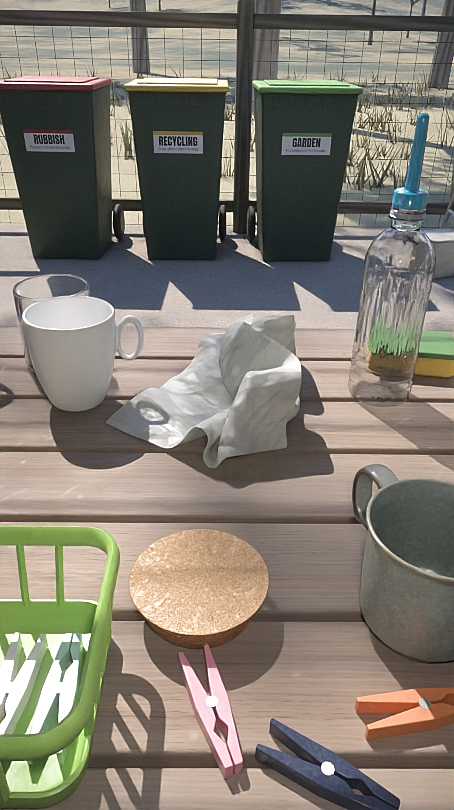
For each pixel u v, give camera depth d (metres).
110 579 0.326
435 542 0.399
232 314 2.685
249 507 0.488
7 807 0.292
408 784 0.309
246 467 0.533
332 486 0.512
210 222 3.201
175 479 0.517
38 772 0.309
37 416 0.600
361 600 0.381
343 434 0.579
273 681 0.357
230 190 4.912
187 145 2.986
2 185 4.964
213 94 2.858
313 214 3.182
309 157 3.021
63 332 0.540
